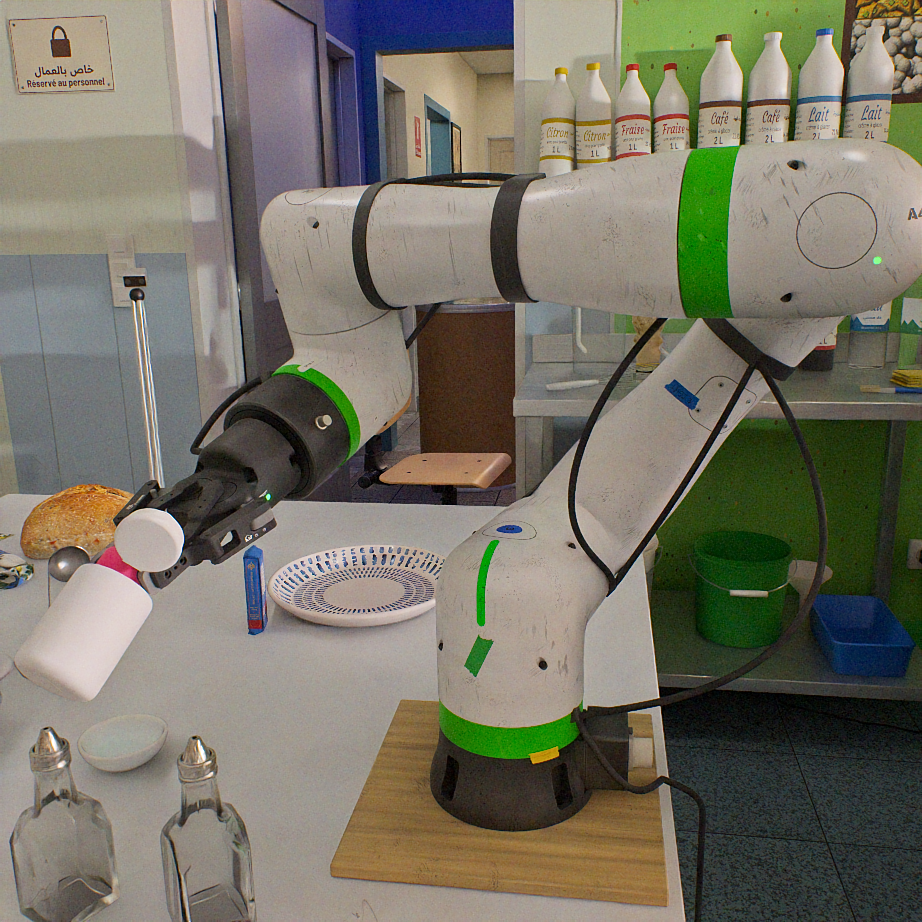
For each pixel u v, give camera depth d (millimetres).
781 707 2456
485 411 4389
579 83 2450
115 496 1567
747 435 2618
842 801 2060
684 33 2383
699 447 880
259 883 769
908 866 1854
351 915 731
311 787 898
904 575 2654
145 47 2593
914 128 2361
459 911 733
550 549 803
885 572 2591
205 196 2786
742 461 2639
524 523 834
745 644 2350
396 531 1642
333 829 835
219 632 1246
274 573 1358
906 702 2472
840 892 1786
